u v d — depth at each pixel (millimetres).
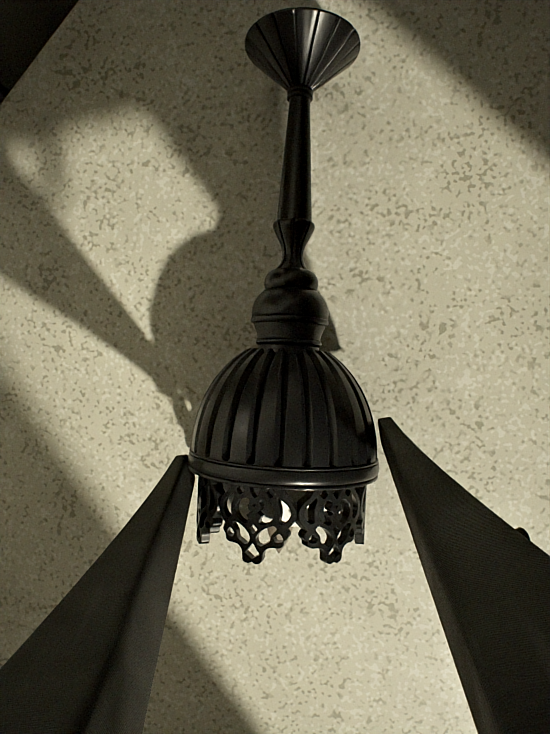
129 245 182
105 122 181
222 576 186
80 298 185
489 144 168
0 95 228
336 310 176
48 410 189
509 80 166
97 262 184
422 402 175
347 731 185
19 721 77
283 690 187
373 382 177
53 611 100
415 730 183
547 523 174
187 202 179
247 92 175
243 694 189
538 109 166
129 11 177
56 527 192
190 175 179
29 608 195
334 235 175
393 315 175
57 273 186
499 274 170
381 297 175
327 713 186
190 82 177
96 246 184
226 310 180
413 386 175
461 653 79
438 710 181
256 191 177
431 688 181
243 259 179
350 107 172
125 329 184
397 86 170
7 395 191
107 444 188
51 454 190
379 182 172
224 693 189
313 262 176
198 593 188
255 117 175
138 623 99
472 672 73
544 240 168
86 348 186
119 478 188
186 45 176
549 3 163
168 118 178
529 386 171
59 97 182
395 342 175
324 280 176
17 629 196
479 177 169
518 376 172
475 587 83
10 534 194
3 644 197
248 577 186
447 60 168
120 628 92
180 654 190
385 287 174
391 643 182
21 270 187
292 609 185
